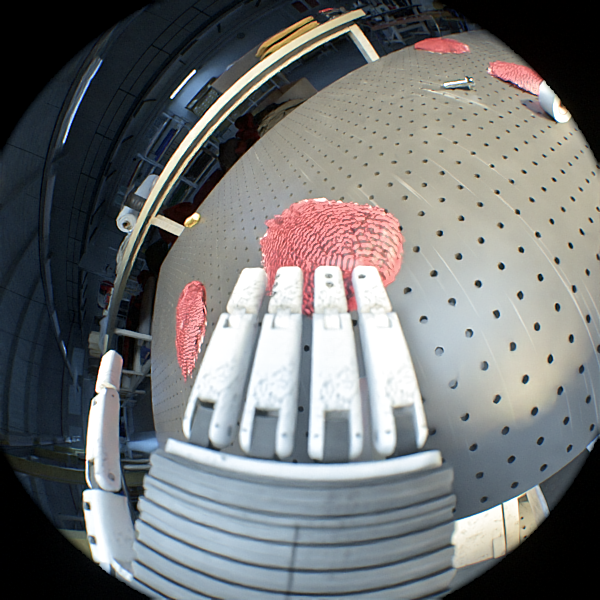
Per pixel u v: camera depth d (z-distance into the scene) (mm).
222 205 431
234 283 291
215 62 3386
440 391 106
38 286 5214
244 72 582
